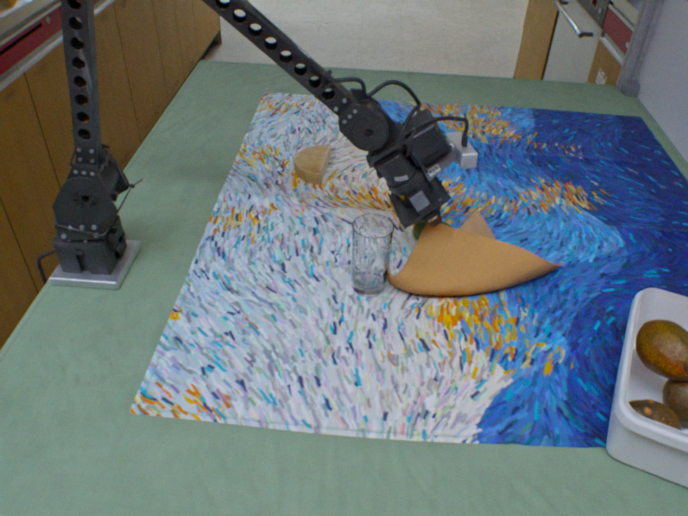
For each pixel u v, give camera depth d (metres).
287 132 1.443
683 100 1.429
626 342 0.802
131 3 2.482
